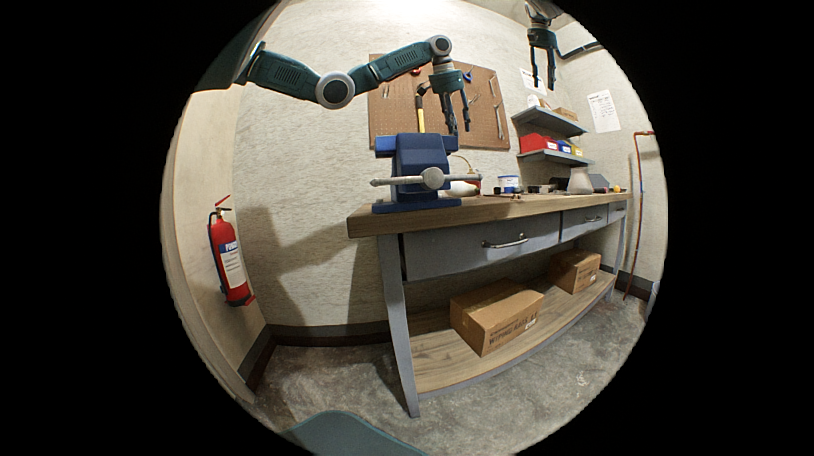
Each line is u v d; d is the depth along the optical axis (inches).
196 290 13.07
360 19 28.48
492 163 40.52
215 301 17.47
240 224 29.27
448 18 33.18
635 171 26.68
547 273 45.91
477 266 16.75
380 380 27.85
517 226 17.37
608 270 40.23
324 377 26.79
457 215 13.26
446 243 15.73
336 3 25.06
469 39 35.45
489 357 22.73
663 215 14.60
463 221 13.42
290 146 30.49
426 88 17.97
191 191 14.52
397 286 15.29
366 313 37.90
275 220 31.43
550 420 9.90
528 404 16.25
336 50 29.16
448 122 22.18
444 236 15.61
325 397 21.52
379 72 14.13
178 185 10.67
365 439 9.59
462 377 19.86
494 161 40.59
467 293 32.79
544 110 31.70
